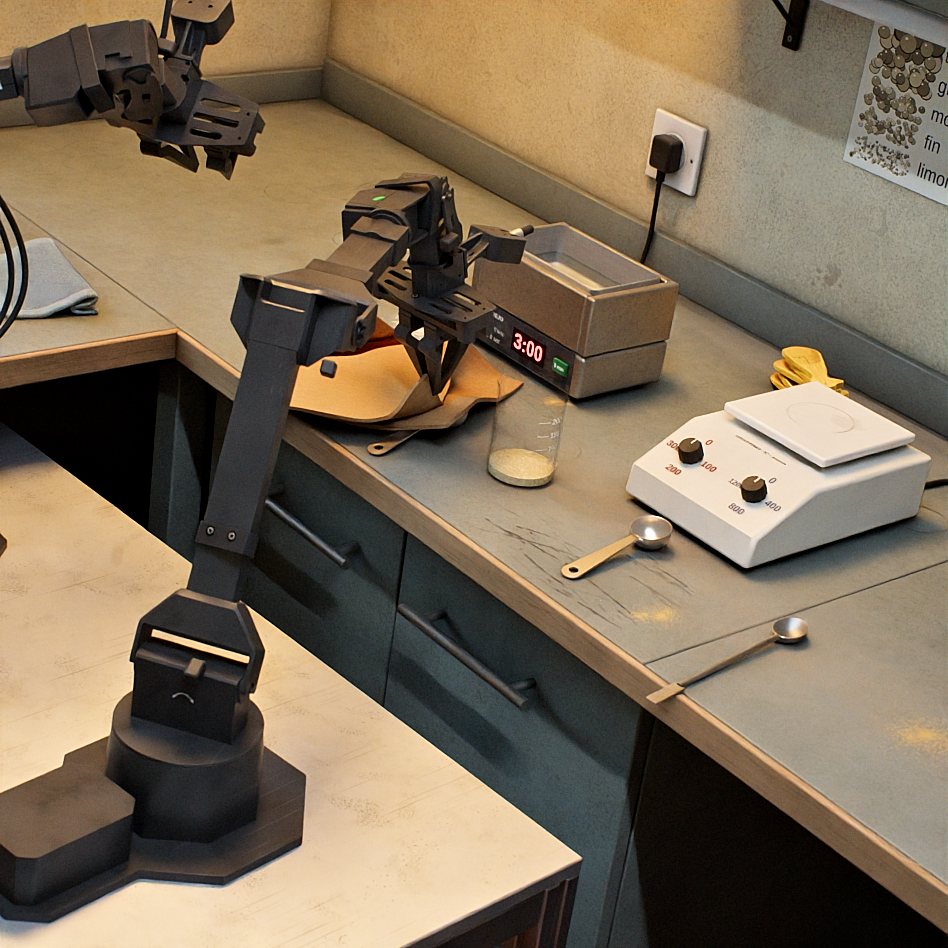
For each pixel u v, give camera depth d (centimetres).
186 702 166.2
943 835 159.9
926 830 160.1
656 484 199.4
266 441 165.3
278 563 225.5
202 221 254.7
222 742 166.7
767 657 180.0
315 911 162.6
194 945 157.2
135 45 178.1
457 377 222.0
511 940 176.5
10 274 192.5
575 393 220.3
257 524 166.7
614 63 258.3
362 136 292.8
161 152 193.7
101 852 160.8
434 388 207.2
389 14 291.5
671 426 220.0
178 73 186.5
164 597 201.1
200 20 187.2
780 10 231.6
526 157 274.6
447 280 202.0
